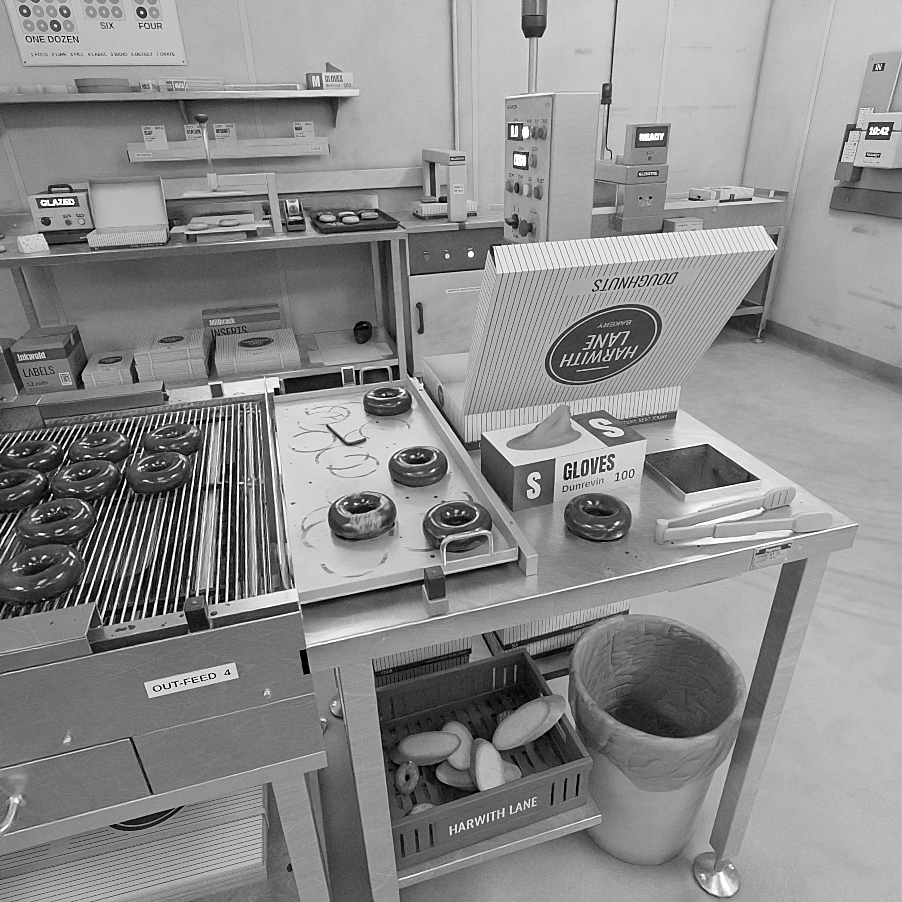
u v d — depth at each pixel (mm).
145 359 3141
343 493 946
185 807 1160
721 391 3551
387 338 3769
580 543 855
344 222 3340
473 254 3394
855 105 3496
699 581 837
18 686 619
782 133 3998
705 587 2091
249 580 780
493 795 1034
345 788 1492
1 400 1147
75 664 626
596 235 3654
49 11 2994
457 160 3194
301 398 1270
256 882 1091
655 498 950
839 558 2209
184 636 648
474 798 1027
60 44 3057
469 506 850
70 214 2945
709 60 3973
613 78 3856
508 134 1604
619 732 1125
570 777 1087
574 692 1214
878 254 3500
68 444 1184
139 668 649
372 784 848
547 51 3686
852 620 1940
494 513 858
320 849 886
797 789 1462
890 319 3491
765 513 908
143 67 3190
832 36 3565
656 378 1120
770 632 1000
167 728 694
